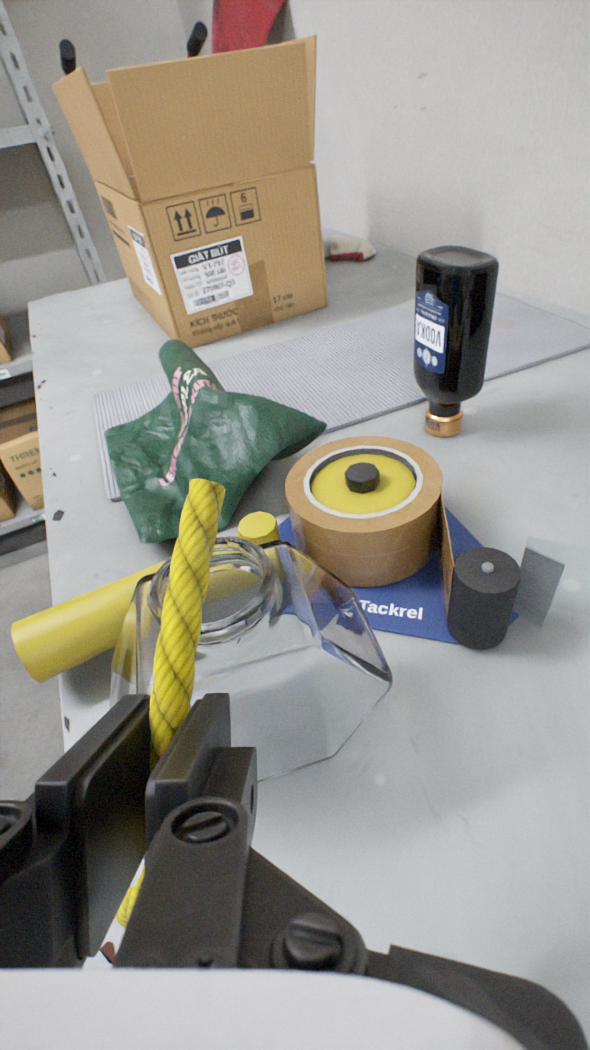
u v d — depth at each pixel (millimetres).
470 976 53
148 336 694
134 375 601
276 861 211
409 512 285
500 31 568
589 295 589
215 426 367
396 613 294
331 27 834
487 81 606
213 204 560
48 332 760
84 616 267
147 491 408
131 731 97
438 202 759
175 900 55
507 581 238
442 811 217
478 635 259
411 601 300
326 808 223
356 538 281
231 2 912
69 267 1652
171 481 415
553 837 205
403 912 193
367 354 555
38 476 1523
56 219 1564
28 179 1481
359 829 216
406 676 266
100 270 1250
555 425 419
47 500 429
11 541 1677
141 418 486
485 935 185
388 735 244
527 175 605
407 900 196
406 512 285
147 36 1409
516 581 237
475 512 353
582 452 388
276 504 387
